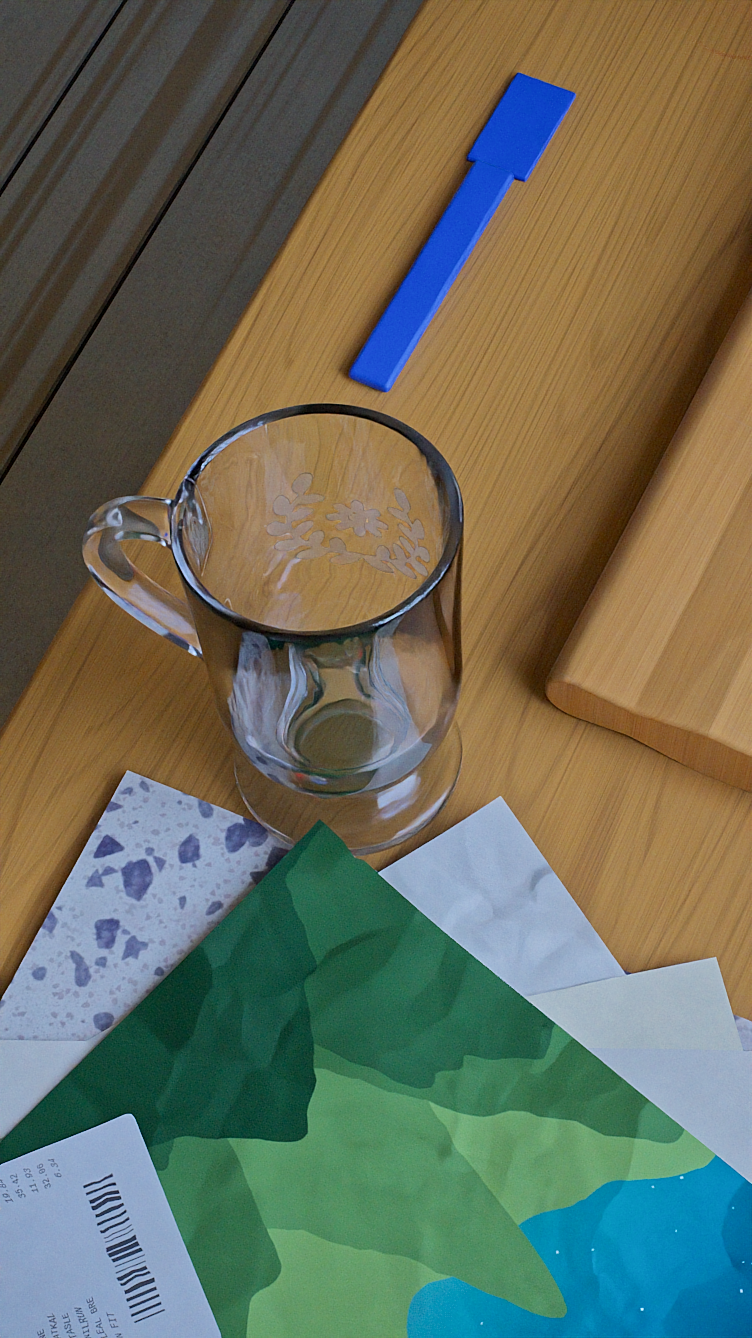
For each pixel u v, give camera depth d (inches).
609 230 38.30
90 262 79.38
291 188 80.66
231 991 32.50
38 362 77.66
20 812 33.94
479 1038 32.21
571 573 35.58
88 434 76.46
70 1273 30.84
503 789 34.06
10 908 33.31
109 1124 31.67
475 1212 31.18
